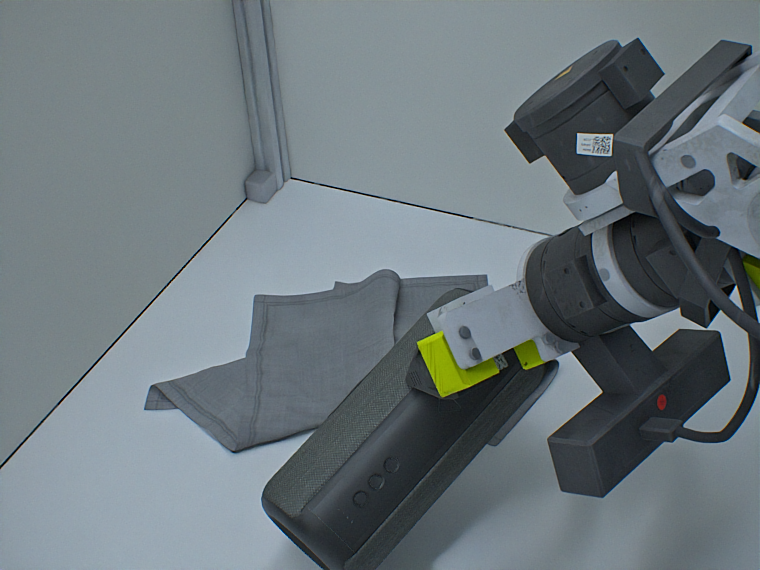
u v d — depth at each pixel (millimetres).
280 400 884
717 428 850
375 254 1010
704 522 791
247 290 986
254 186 1061
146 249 960
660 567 768
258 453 857
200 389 898
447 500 817
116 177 906
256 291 984
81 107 854
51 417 894
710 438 637
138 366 928
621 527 792
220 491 834
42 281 858
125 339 951
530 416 868
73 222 874
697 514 796
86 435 879
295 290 982
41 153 828
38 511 830
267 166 1077
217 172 1026
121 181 913
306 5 987
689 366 691
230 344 940
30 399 875
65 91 836
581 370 898
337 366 898
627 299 629
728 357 899
